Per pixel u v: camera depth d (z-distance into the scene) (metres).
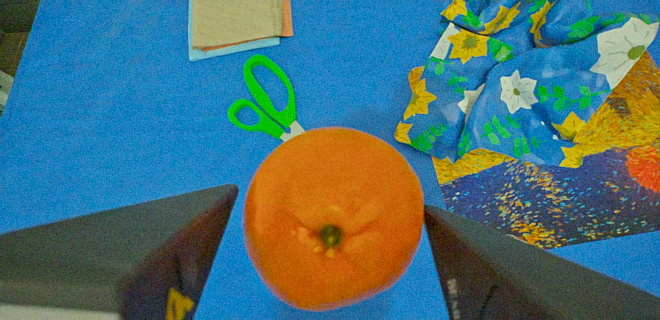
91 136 0.376
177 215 0.065
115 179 0.354
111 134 0.374
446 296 0.077
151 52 0.409
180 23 0.420
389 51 0.375
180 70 0.395
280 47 0.391
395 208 0.076
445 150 0.324
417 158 0.329
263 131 0.348
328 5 0.406
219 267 0.312
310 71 0.376
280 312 0.293
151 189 0.346
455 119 0.332
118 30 0.427
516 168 0.315
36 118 0.392
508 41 0.350
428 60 0.358
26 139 0.383
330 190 0.073
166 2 0.435
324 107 0.358
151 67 0.401
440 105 0.335
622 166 0.306
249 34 0.385
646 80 0.332
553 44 0.297
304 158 0.081
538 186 0.307
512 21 0.329
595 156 0.311
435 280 0.290
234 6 0.404
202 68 0.392
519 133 0.312
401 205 0.078
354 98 0.358
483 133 0.296
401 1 0.397
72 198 0.351
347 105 0.356
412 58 0.368
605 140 0.316
